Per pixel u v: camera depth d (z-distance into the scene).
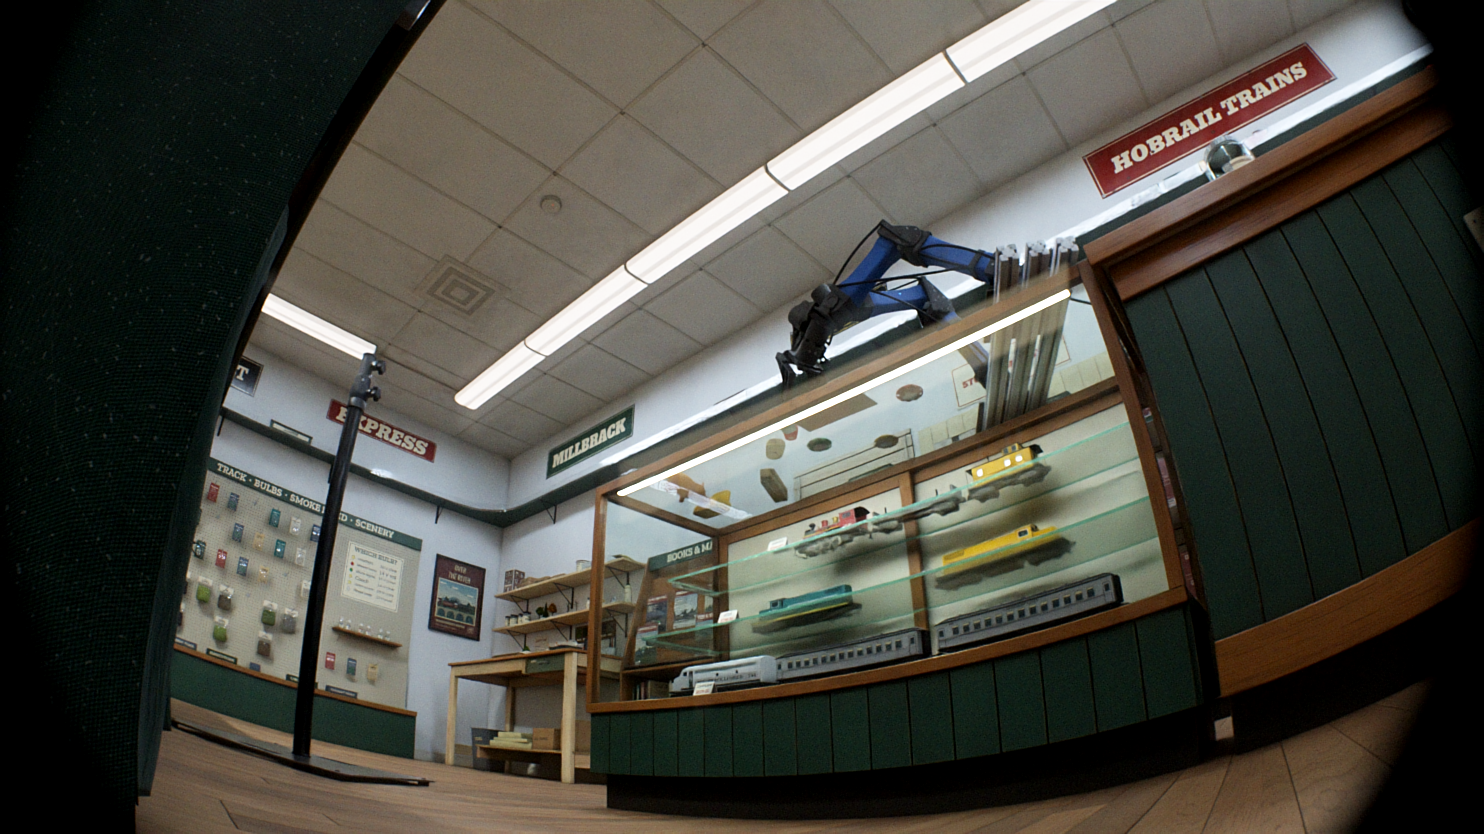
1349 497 0.696
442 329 5.140
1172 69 3.102
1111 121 3.488
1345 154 0.816
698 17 3.065
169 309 0.125
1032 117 3.527
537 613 5.435
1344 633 0.622
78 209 0.110
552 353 5.458
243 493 4.668
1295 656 0.669
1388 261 0.728
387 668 5.095
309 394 5.523
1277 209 0.911
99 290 0.109
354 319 4.978
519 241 4.367
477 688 5.706
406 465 6.091
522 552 6.240
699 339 5.342
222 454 4.646
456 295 4.757
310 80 0.178
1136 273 1.099
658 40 3.171
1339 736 0.464
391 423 6.123
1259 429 0.851
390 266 4.488
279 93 0.166
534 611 5.740
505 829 0.838
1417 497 0.600
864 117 3.509
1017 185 3.911
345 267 4.458
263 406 5.108
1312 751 0.461
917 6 2.984
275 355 5.354
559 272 4.644
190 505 0.316
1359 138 0.796
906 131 3.672
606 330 5.211
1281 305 0.877
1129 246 1.083
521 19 3.001
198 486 0.327
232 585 4.294
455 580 6.016
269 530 4.747
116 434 0.106
